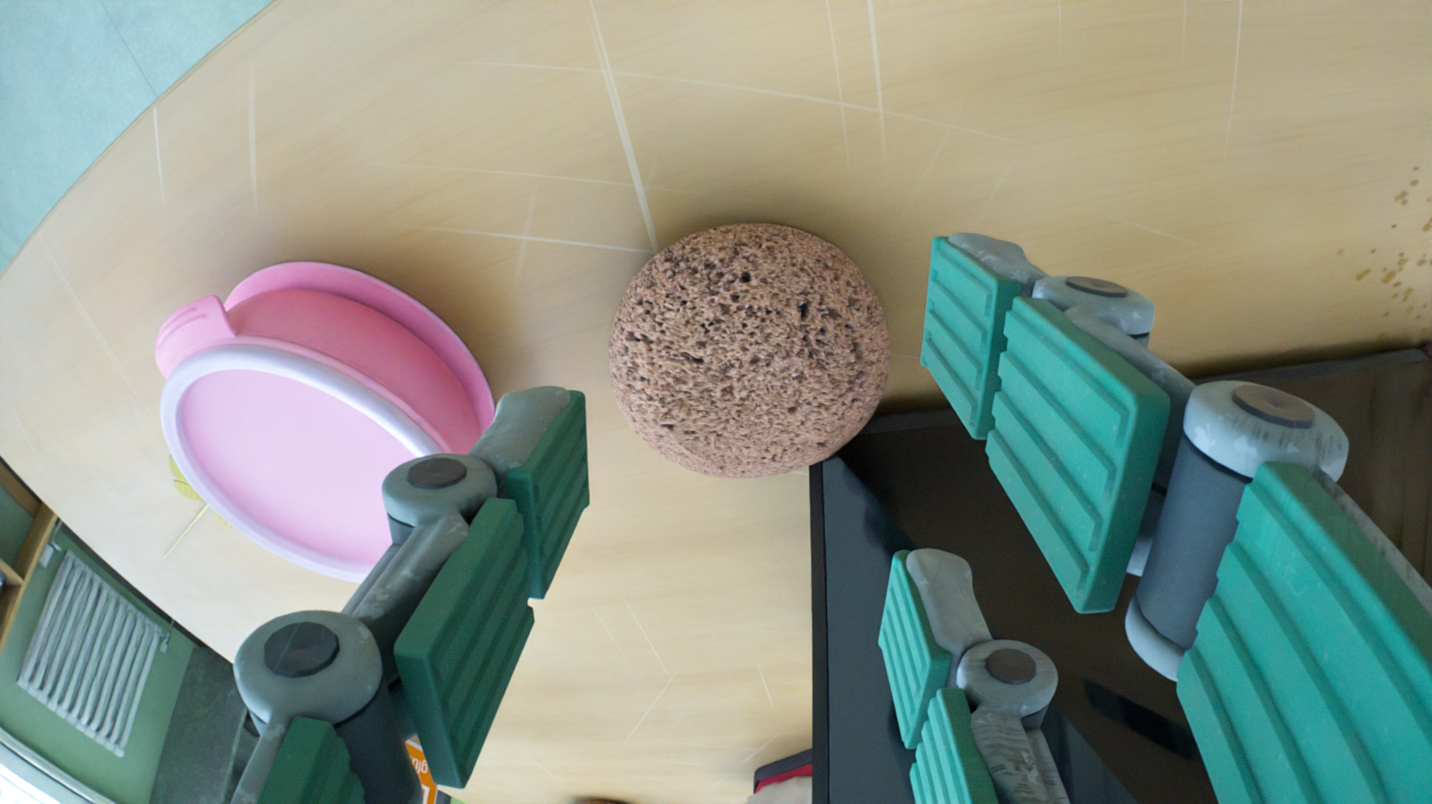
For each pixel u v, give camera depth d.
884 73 0.188
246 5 0.839
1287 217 0.202
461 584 0.074
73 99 0.899
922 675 0.107
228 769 1.897
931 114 0.195
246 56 0.181
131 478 0.346
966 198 0.213
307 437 0.238
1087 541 0.058
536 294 0.246
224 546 0.386
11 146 0.942
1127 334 0.076
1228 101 0.178
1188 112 0.183
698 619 0.392
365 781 0.059
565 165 0.212
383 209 0.223
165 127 0.195
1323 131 0.177
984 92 0.188
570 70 0.191
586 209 0.222
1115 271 0.226
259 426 0.235
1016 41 0.177
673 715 0.494
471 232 0.229
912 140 0.201
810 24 0.179
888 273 0.234
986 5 0.171
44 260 0.233
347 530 0.277
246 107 0.194
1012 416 0.078
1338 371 0.222
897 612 0.126
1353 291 0.218
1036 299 0.078
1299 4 0.150
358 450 0.241
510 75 0.191
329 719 0.055
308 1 0.171
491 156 0.210
